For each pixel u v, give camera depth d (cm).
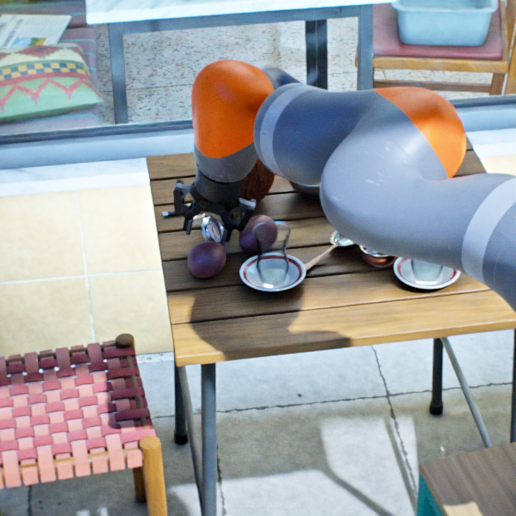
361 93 181.9
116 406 242.0
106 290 309.8
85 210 297.4
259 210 241.6
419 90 176.7
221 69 201.6
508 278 156.0
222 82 200.3
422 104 173.0
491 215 158.6
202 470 226.8
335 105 182.8
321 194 173.4
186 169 254.0
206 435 222.0
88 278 307.4
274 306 217.8
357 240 171.7
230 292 221.3
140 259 306.2
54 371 251.0
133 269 307.5
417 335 212.0
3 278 304.7
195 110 205.4
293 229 236.2
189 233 229.5
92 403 243.5
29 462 230.9
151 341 319.3
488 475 182.8
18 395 246.2
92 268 306.0
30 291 307.5
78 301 310.6
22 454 231.9
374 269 225.9
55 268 304.9
